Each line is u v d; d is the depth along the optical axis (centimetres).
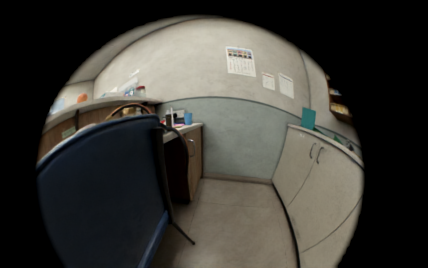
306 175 45.9
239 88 60.5
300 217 45.1
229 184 120.9
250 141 91.9
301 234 36.5
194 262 49.3
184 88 70.6
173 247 58.7
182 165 69.5
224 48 28.3
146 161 14.8
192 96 75.7
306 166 45.9
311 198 37.1
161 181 20.7
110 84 55.1
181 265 46.8
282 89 42.6
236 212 85.1
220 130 93.3
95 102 18.1
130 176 11.6
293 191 62.6
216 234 68.2
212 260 50.2
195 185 98.7
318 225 22.2
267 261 40.2
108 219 8.0
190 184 79.4
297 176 58.4
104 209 7.4
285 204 72.3
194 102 79.7
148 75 58.4
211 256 52.9
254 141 90.5
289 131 65.3
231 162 112.6
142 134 12.1
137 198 13.7
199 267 45.9
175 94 75.9
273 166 100.2
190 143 66.7
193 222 78.6
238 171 117.5
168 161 70.0
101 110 29.7
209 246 59.9
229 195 104.8
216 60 43.0
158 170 19.1
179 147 61.4
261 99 60.8
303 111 36.4
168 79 63.9
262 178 114.4
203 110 83.7
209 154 112.9
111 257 6.3
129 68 43.8
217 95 70.8
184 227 74.4
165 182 21.3
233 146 100.4
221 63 44.8
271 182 113.3
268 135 81.4
